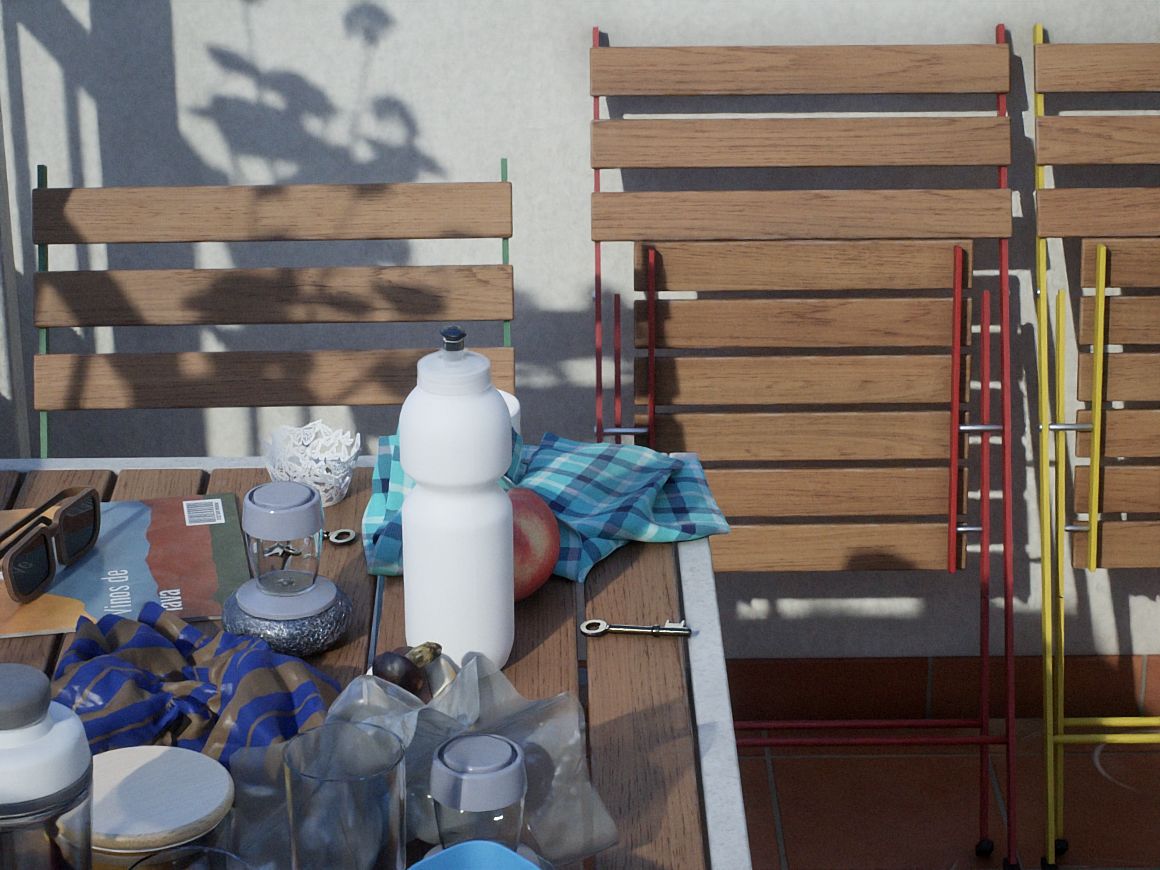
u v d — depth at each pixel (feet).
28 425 10.702
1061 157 10.038
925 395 10.079
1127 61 10.052
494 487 6.274
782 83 10.039
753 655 11.108
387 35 10.144
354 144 10.297
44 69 10.177
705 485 7.367
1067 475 10.830
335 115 10.255
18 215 10.385
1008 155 10.037
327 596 6.508
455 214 8.823
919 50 10.047
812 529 10.177
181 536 7.055
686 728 6.178
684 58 10.039
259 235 8.807
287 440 10.738
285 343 10.588
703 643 6.551
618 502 7.113
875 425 10.100
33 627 6.605
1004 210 10.030
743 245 9.961
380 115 10.257
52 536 6.807
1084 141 10.041
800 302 10.005
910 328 10.028
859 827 10.463
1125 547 10.203
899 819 10.513
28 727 4.513
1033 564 10.971
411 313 8.813
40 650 6.528
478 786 5.294
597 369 10.035
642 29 10.146
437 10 10.111
